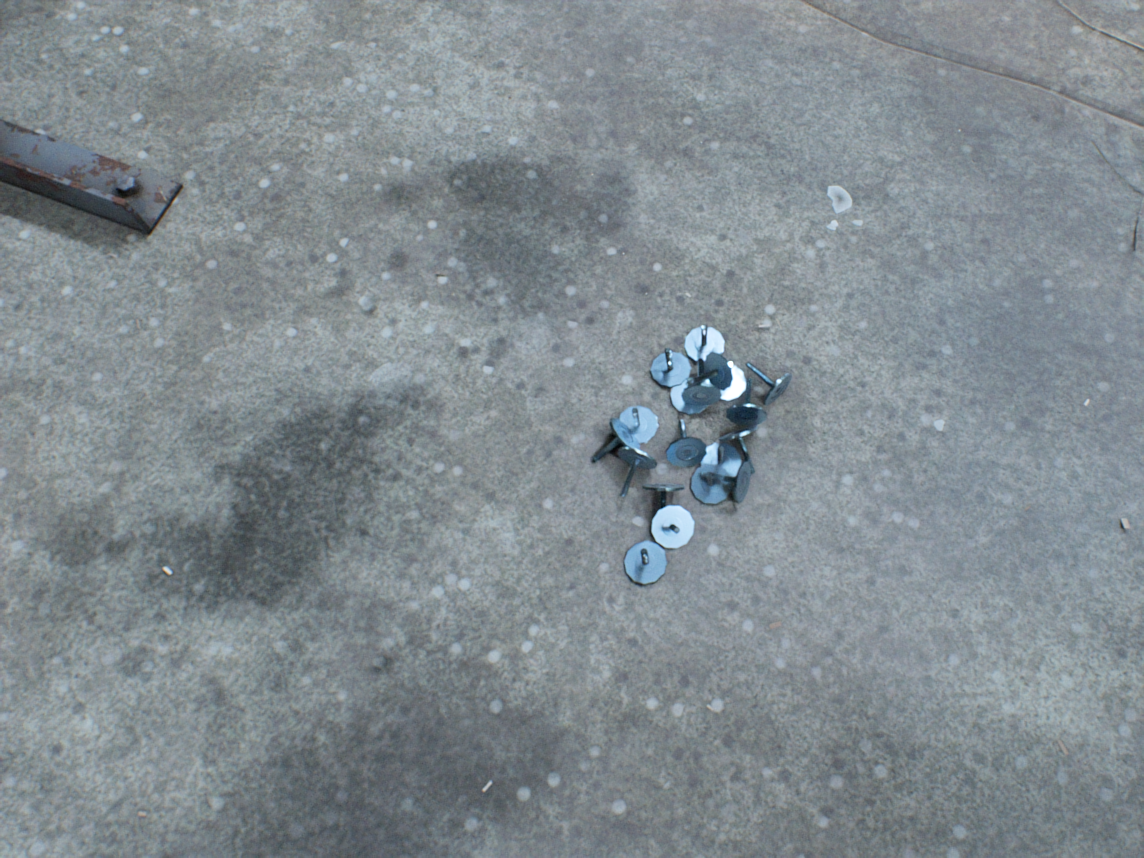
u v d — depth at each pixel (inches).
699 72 46.59
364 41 47.00
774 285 42.71
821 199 44.24
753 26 47.54
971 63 47.00
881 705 36.67
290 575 38.16
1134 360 41.59
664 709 36.54
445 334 41.77
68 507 39.08
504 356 41.43
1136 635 37.66
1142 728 36.51
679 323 42.04
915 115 45.83
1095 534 38.99
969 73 46.66
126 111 45.47
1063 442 40.30
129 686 36.77
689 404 40.61
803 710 36.57
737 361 41.44
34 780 35.70
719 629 37.56
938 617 37.80
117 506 39.10
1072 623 37.78
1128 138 45.43
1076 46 47.21
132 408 40.51
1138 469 39.93
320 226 43.52
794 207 44.08
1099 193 44.41
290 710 36.48
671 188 44.38
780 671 37.04
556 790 35.58
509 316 42.09
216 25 47.20
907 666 37.16
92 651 37.20
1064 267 43.11
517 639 37.38
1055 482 39.71
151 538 38.66
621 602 37.88
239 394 40.75
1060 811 35.51
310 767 35.82
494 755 35.97
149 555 38.43
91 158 44.31
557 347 41.60
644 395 40.87
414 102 45.84
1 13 47.20
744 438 40.24
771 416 40.58
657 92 46.18
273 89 45.99
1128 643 37.55
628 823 35.22
